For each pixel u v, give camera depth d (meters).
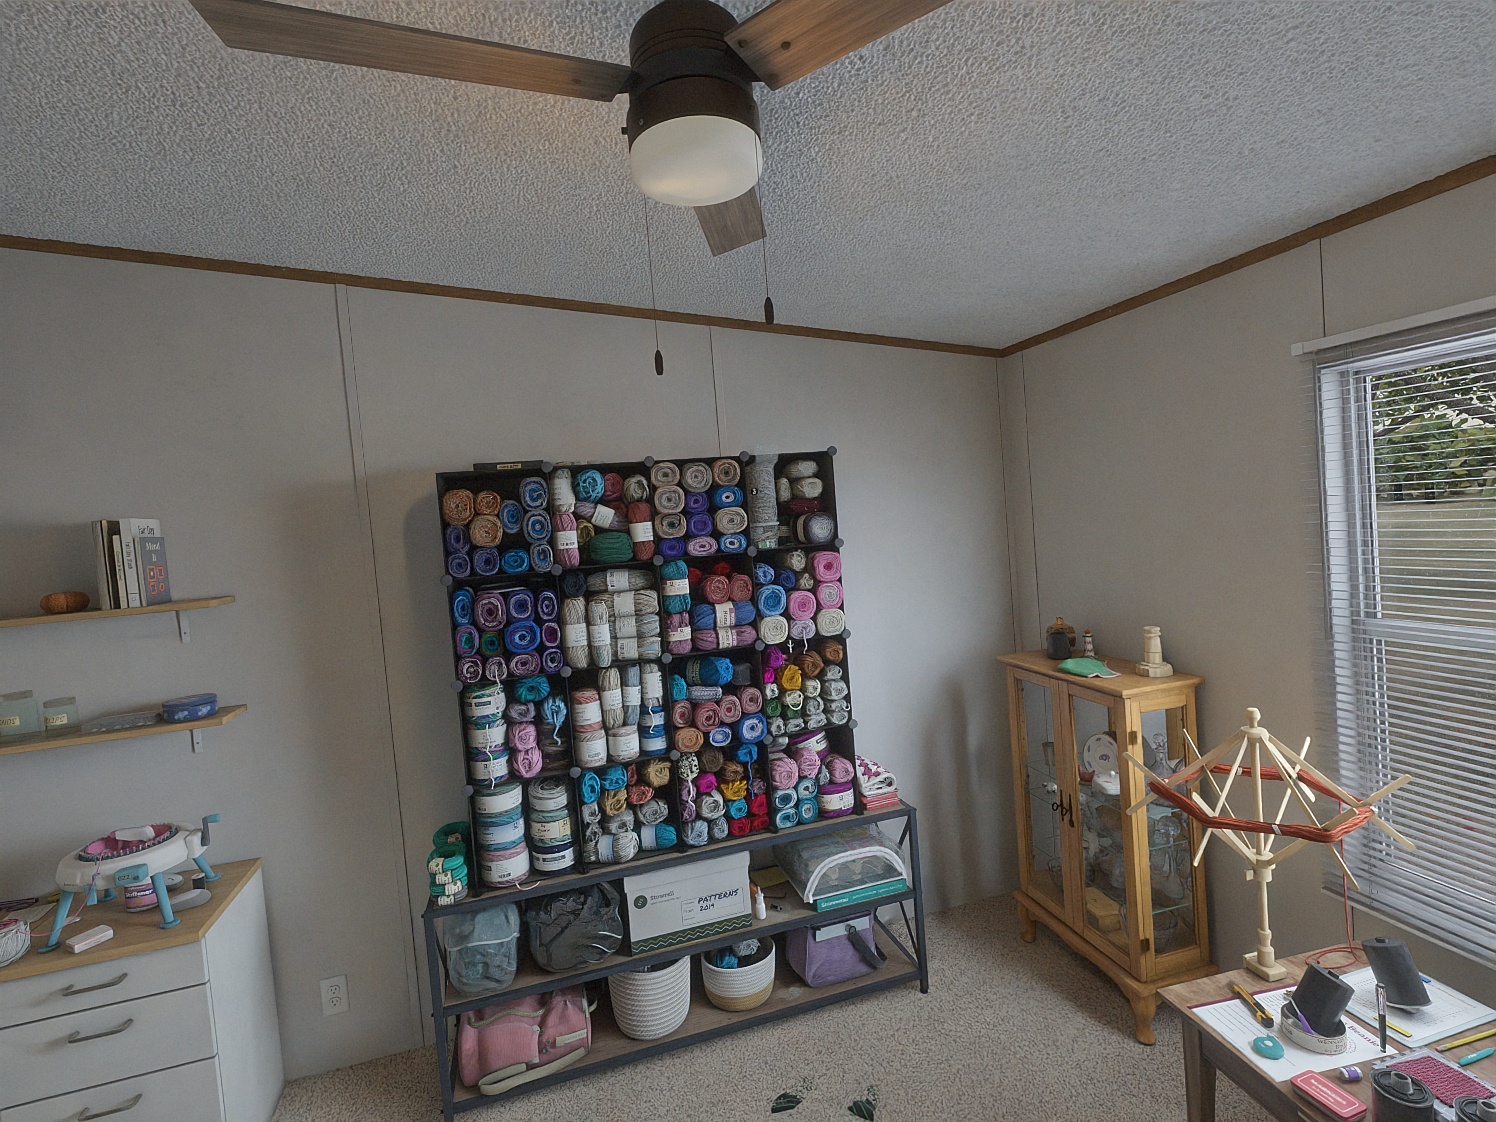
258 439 2.220
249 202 1.794
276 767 2.248
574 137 1.470
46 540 2.074
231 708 2.168
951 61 1.208
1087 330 2.514
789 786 2.326
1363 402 1.678
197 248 2.099
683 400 2.594
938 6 0.819
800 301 2.430
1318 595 1.853
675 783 2.253
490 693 2.074
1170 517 2.258
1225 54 1.172
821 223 1.838
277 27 0.778
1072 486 2.651
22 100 1.382
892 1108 1.983
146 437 2.138
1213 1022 1.510
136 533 2.007
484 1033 2.093
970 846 2.963
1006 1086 2.030
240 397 2.205
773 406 2.690
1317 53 1.167
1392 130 1.378
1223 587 2.106
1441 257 1.547
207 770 2.196
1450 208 1.525
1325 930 1.913
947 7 1.087
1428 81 1.229
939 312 2.503
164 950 1.799
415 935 2.370
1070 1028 2.224
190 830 1.989
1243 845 1.594
